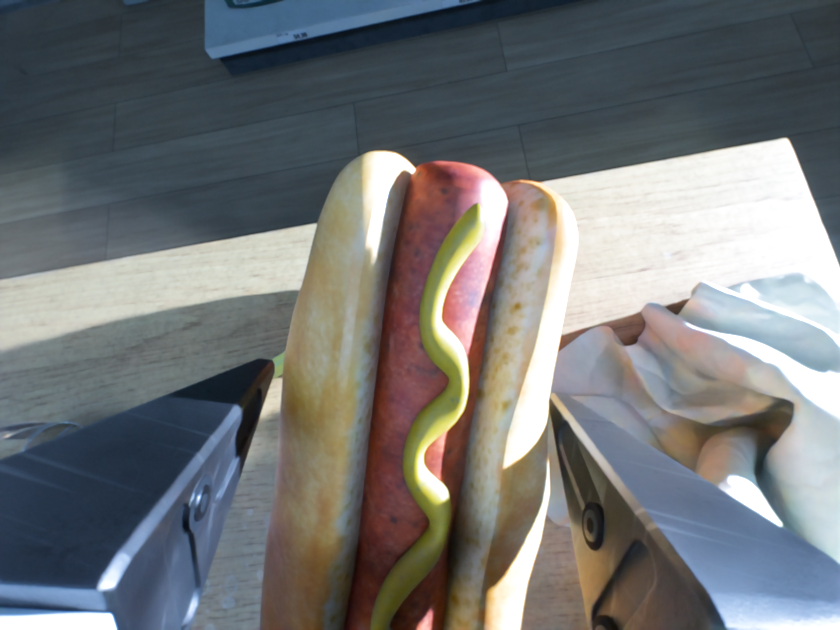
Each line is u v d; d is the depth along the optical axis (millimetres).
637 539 68
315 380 87
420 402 86
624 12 1278
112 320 328
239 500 284
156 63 1452
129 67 1462
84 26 1534
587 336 270
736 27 1222
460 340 85
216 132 1353
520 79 1266
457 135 1247
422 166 86
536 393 89
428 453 88
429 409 84
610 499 77
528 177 1189
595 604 78
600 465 82
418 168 87
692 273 284
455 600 99
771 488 215
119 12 1530
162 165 1348
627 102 1207
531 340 86
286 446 94
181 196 1312
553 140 1206
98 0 1557
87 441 65
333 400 84
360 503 94
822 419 182
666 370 260
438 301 78
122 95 1436
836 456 180
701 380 249
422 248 82
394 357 87
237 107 1367
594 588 78
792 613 54
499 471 89
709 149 1145
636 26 1262
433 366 85
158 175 1340
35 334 333
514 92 1258
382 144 1270
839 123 1120
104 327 327
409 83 1310
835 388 192
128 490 57
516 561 96
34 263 1318
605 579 75
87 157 1391
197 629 268
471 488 96
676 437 255
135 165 1360
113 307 330
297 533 91
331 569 89
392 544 91
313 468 88
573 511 90
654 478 78
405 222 85
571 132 1206
